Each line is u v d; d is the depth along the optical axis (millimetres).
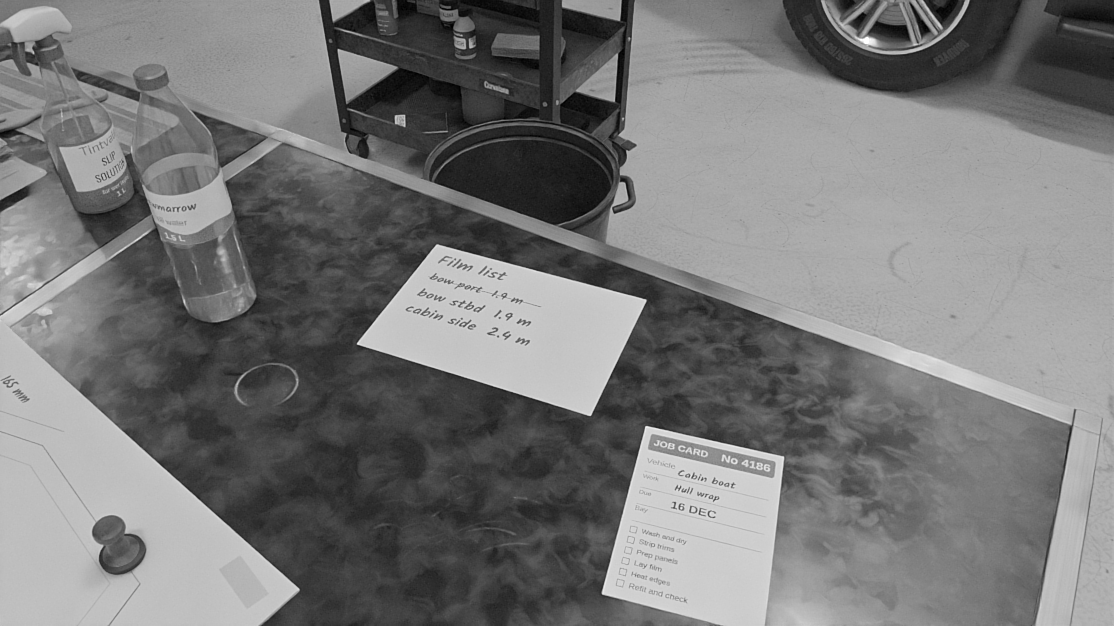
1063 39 3517
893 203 2683
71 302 1131
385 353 1062
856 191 2730
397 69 2887
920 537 873
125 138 1419
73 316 1111
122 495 907
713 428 976
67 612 810
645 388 1020
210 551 859
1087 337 2253
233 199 1297
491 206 1284
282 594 825
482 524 885
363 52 2527
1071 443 959
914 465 938
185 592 826
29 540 866
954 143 2934
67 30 1151
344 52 3420
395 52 2464
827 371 1040
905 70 3067
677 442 960
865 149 2906
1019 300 2358
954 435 968
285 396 1012
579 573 844
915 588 832
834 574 843
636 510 895
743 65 3338
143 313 1115
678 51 3424
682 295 1139
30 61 1624
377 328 1094
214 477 928
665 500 904
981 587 831
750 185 2756
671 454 948
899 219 2624
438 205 1286
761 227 2596
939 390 1017
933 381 1028
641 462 940
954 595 826
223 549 861
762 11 3689
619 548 863
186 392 1017
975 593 827
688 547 864
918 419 985
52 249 1211
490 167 2151
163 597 822
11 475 925
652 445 957
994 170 2817
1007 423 980
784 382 1027
